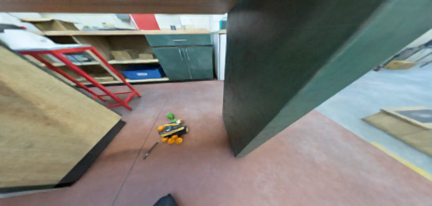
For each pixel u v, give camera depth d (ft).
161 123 2.948
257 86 0.723
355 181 1.720
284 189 1.641
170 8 0.886
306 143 2.342
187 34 3.734
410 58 8.486
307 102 0.481
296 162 1.991
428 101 3.756
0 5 0.751
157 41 3.791
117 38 4.712
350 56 0.286
